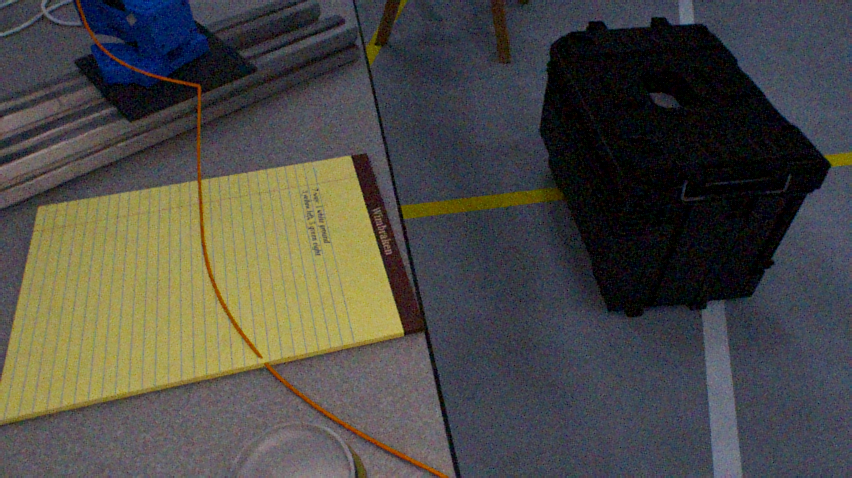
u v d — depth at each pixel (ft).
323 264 1.728
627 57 4.640
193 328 1.580
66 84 2.142
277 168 2.007
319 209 1.878
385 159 2.072
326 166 2.014
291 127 2.190
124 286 1.672
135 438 1.400
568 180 4.879
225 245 1.775
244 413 1.442
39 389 1.460
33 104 2.046
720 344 4.513
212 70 2.154
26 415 1.420
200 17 2.731
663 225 4.035
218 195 1.918
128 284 1.677
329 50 2.412
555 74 4.927
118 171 2.025
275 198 1.910
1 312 1.637
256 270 1.712
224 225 1.830
